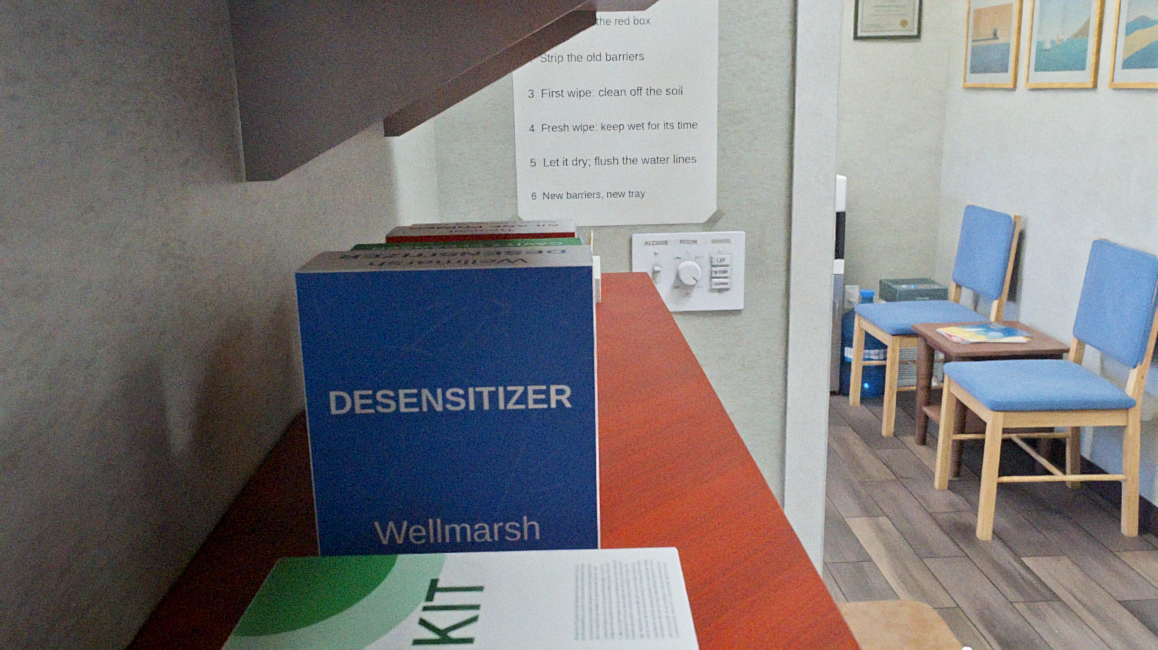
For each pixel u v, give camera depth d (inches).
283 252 21.90
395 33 18.67
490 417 13.34
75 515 12.03
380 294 12.91
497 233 20.23
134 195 14.04
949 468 146.20
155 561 14.39
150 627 13.63
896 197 191.04
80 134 12.46
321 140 19.05
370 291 12.89
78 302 12.27
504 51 35.52
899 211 191.71
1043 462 129.64
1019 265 160.10
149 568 14.17
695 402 22.78
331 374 13.13
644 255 54.93
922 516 132.90
